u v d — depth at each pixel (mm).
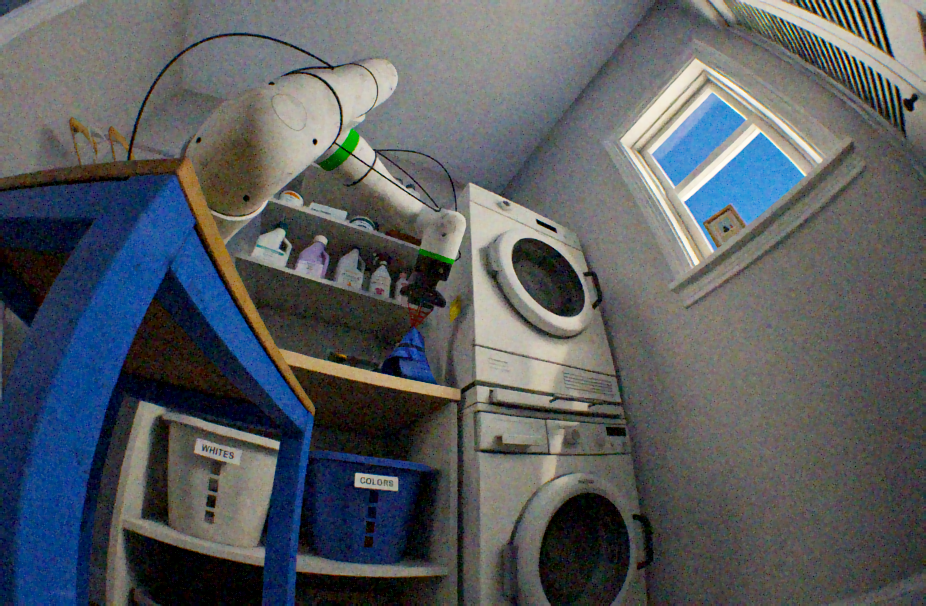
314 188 1600
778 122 755
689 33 1113
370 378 765
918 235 305
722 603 494
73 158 931
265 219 1343
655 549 770
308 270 1241
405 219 947
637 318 1176
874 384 383
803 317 613
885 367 364
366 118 2084
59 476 59
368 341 1473
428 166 2416
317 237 1362
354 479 671
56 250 123
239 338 235
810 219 626
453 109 2049
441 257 908
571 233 1533
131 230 109
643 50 1411
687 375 919
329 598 746
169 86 1535
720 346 840
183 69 1586
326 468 671
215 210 333
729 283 859
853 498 333
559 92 1919
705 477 739
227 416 418
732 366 785
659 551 755
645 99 1341
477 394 826
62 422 66
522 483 740
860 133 454
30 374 61
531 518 657
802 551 388
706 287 920
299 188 1594
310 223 1374
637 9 1405
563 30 1585
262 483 592
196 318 183
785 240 699
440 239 900
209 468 535
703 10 898
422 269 916
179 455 519
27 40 343
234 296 222
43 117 625
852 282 490
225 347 215
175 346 300
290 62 1709
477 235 1175
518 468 759
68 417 70
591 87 1807
